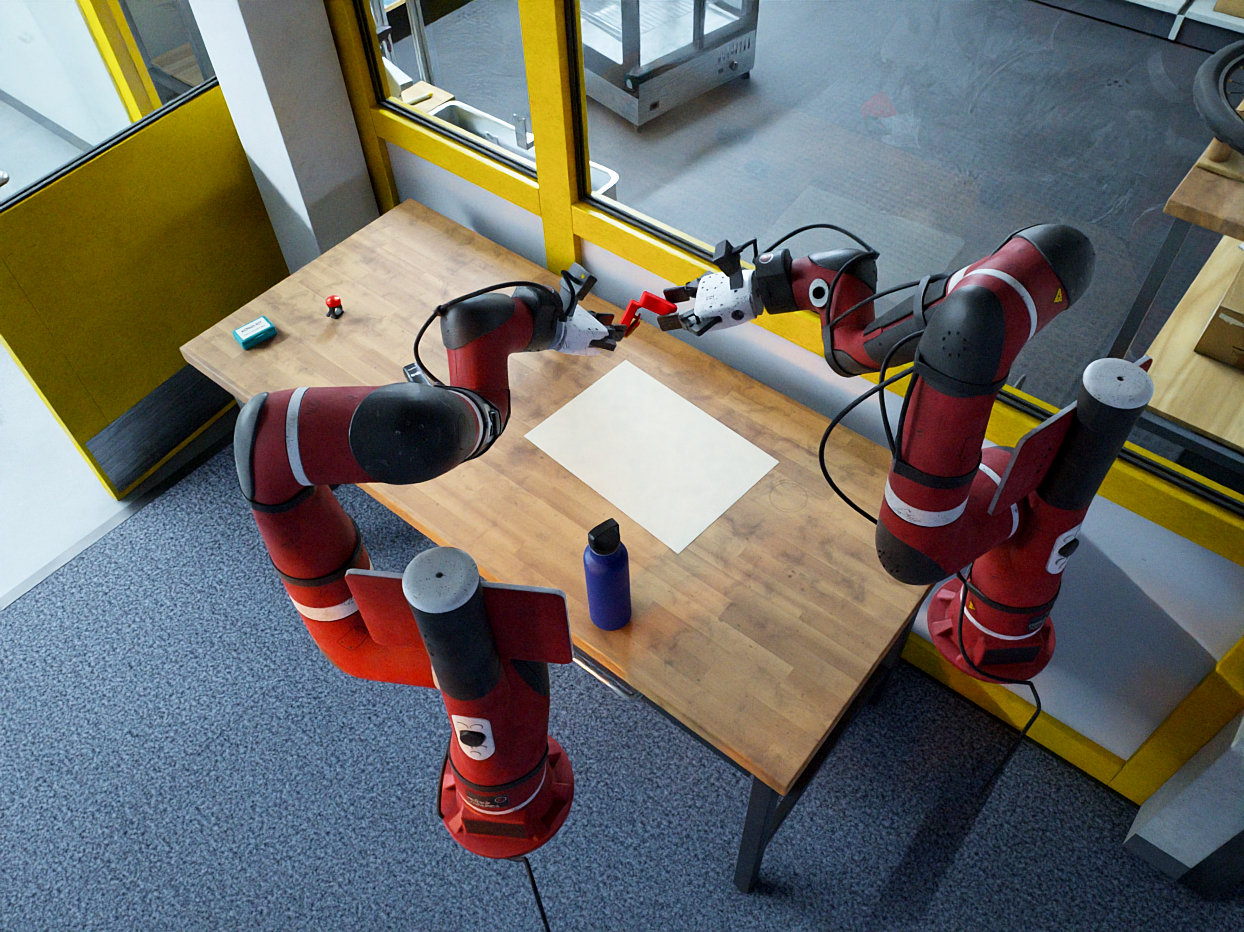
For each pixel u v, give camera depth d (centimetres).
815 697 159.9
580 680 250.5
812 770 213.5
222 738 243.0
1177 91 419.4
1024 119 408.8
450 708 122.0
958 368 110.3
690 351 212.0
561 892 217.7
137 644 260.6
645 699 177.4
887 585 173.1
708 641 166.9
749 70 434.0
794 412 199.9
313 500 109.0
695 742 239.1
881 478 188.4
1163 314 331.4
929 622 167.0
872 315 152.4
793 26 464.2
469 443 105.3
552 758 153.0
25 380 325.4
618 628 167.9
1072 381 312.7
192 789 234.9
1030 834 223.1
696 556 178.1
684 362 209.9
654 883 218.4
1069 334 326.4
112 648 260.0
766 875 218.9
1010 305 107.1
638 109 399.8
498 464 193.1
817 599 171.6
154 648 259.7
